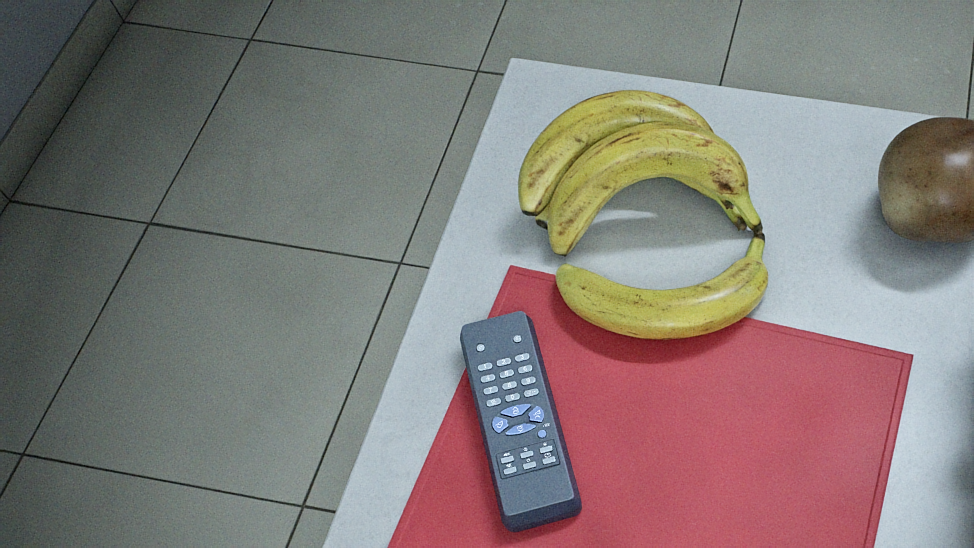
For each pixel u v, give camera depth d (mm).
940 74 1759
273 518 1397
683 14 1834
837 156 696
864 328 632
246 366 1508
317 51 1803
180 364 1511
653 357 623
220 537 1385
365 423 1462
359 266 1588
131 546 1381
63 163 1692
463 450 596
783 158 696
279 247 1607
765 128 708
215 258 1599
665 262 657
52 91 1703
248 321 1544
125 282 1580
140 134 1719
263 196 1654
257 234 1619
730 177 631
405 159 1687
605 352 625
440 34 1819
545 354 625
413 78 1770
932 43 1793
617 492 582
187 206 1647
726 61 1782
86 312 1555
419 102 1744
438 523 575
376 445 600
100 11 1779
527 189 634
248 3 1860
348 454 1440
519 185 637
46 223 1634
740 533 570
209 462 1437
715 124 710
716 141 620
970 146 605
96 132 1722
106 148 1706
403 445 599
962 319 635
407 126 1720
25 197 1660
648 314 602
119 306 1560
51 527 1395
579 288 615
